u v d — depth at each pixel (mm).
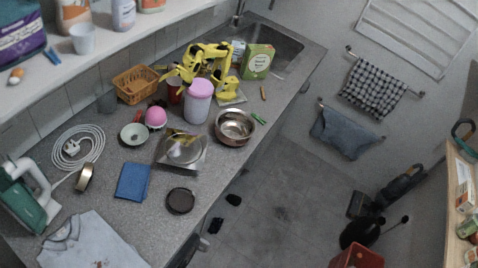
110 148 878
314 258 1721
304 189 2067
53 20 624
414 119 1645
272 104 1202
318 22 1611
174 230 759
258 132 1076
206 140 930
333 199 2065
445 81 1382
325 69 1792
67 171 784
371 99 1649
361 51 1580
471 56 1202
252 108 1156
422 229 1321
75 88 861
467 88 1318
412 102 1586
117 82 1010
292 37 1668
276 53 1787
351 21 1497
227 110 1023
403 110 1655
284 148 2287
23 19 440
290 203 1961
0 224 612
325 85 1868
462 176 1050
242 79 1262
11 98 435
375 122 1826
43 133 820
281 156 2225
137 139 919
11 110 422
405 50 1411
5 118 416
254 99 1196
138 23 682
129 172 832
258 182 2017
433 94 1473
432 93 1474
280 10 1689
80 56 552
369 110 1748
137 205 778
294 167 2182
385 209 1959
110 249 664
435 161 1586
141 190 803
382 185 2123
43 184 644
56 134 856
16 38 451
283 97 1252
